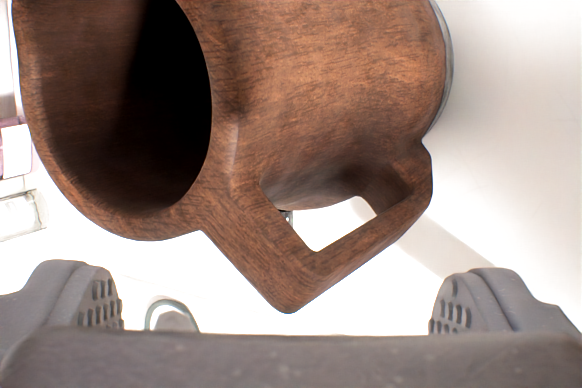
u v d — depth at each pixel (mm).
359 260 219
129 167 268
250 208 200
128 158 272
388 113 258
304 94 218
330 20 229
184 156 297
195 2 189
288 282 198
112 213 236
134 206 241
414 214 248
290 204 285
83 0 251
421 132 289
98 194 244
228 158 199
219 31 189
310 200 282
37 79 243
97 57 266
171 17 296
